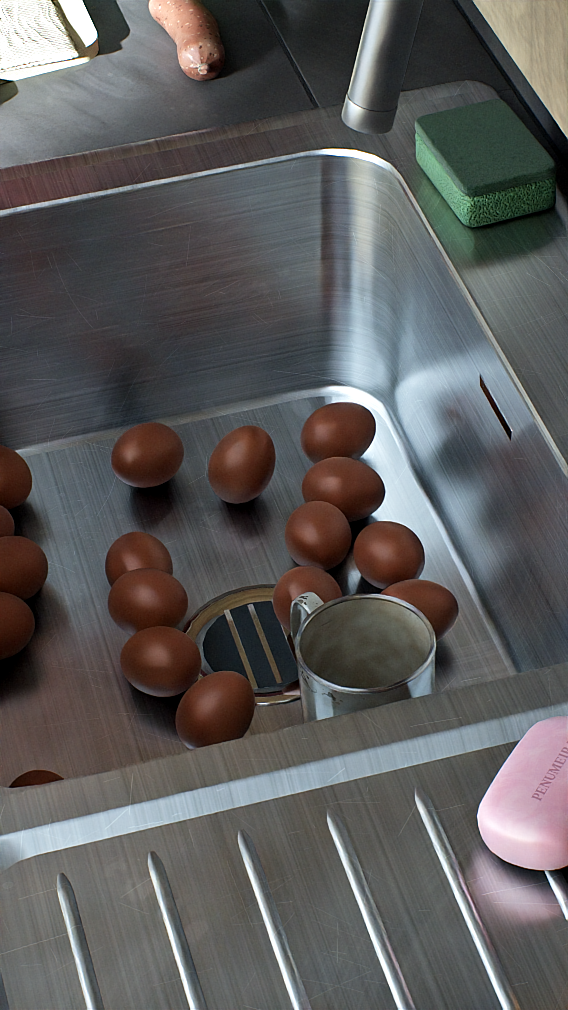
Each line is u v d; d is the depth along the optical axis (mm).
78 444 1701
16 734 1488
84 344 1661
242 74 1707
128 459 1628
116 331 1661
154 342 1675
